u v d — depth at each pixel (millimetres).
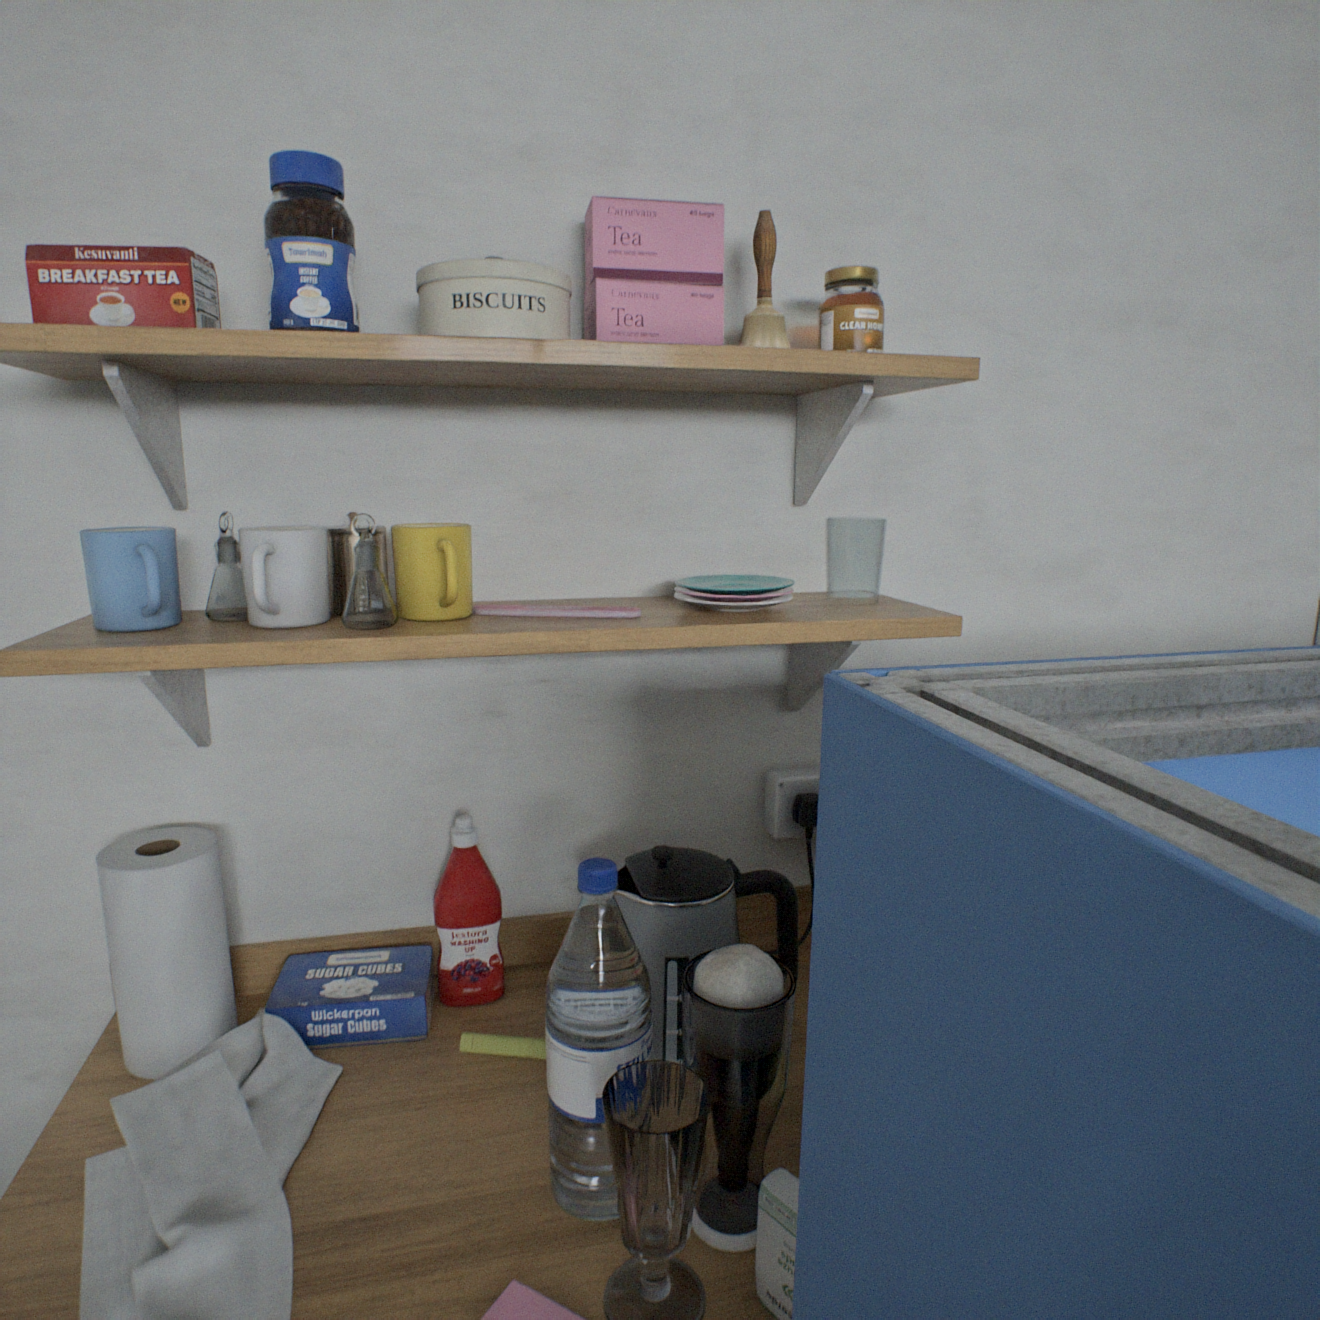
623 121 949
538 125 930
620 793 1101
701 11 945
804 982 1060
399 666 1008
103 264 744
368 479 961
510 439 988
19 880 959
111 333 688
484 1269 669
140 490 912
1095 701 376
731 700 1111
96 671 733
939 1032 303
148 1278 643
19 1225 704
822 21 975
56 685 929
